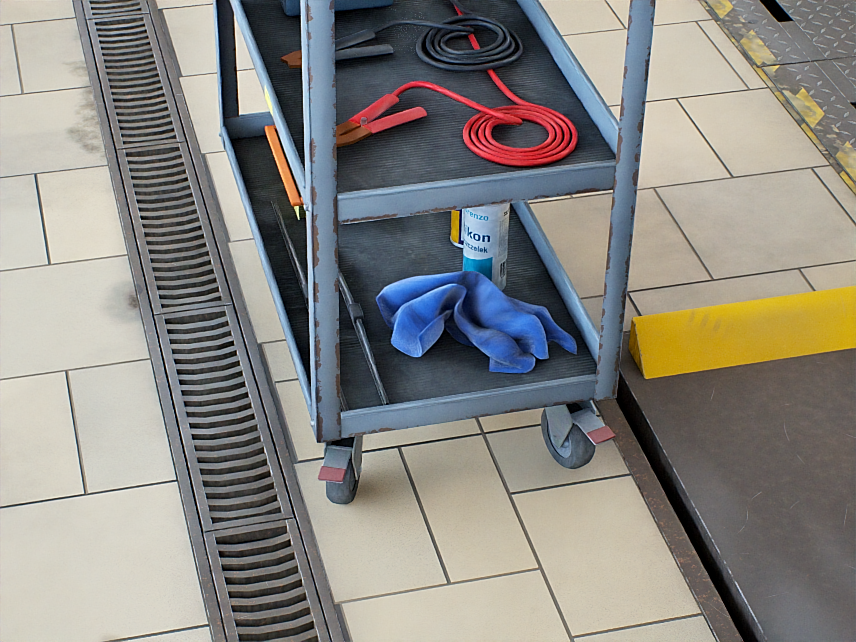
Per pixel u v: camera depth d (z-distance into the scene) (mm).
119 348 2805
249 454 2623
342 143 2333
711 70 3531
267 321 2866
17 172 3201
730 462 2600
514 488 2564
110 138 3296
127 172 3206
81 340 2819
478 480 2577
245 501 2535
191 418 2676
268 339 2829
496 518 2515
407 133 2393
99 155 3250
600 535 2491
